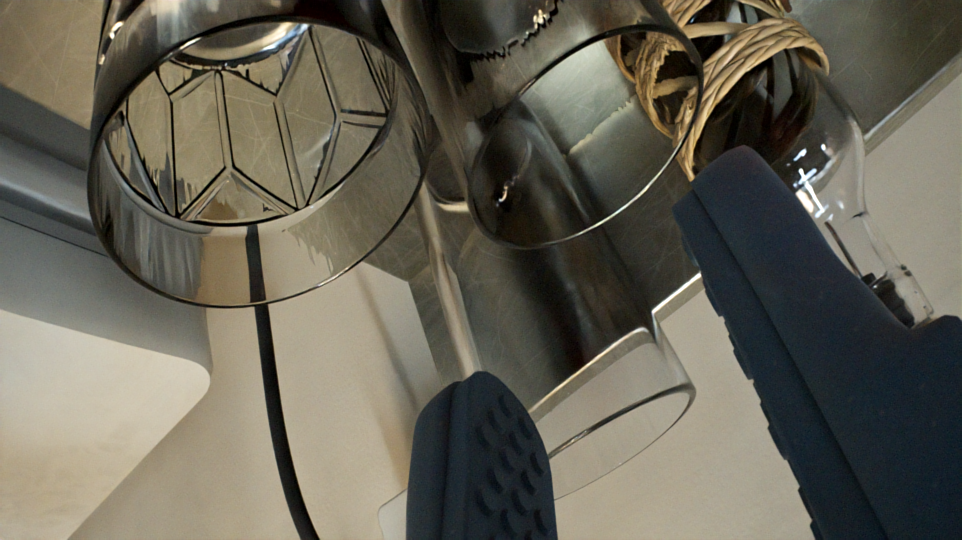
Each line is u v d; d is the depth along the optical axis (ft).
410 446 1.319
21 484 1.146
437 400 0.251
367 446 1.379
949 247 0.861
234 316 1.741
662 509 1.021
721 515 0.967
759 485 0.946
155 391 1.119
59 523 1.350
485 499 0.203
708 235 0.192
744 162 0.200
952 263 0.854
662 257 1.014
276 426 0.885
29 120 0.990
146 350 1.032
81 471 1.214
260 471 1.546
